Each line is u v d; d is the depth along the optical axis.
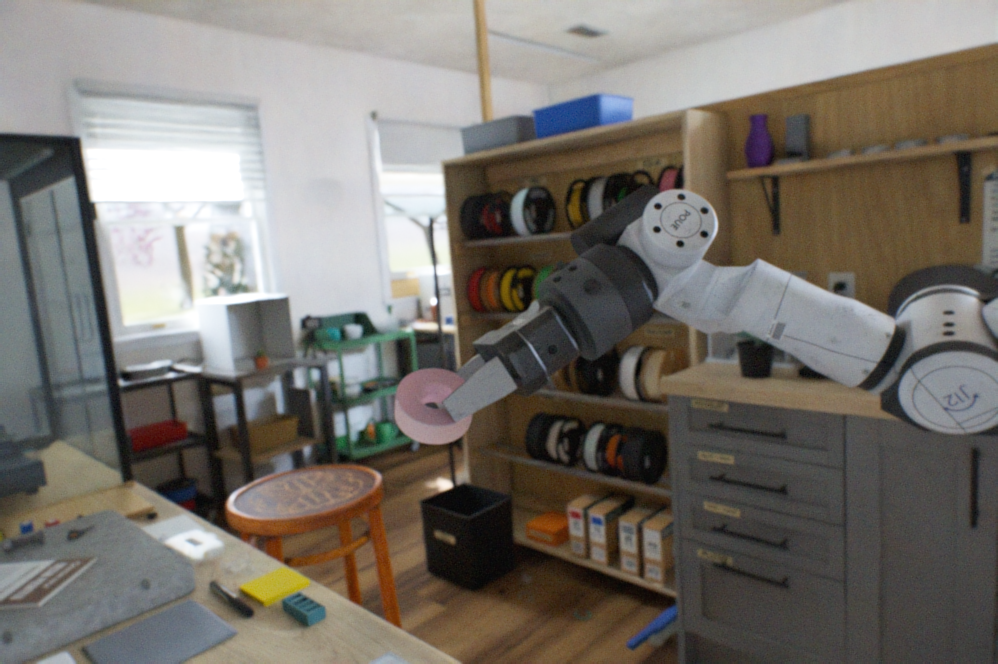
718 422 1.781
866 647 1.594
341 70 4.269
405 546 2.976
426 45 4.331
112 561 1.069
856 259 1.948
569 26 4.164
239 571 1.098
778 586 1.725
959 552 1.430
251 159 3.805
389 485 3.768
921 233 1.827
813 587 1.662
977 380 0.516
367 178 4.443
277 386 4.038
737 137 2.134
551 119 2.346
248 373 3.362
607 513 2.433
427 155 4.758
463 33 4.144
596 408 2.686
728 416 1.759
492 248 2.908
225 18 3.587
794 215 2.049
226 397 3.814
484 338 0.626
